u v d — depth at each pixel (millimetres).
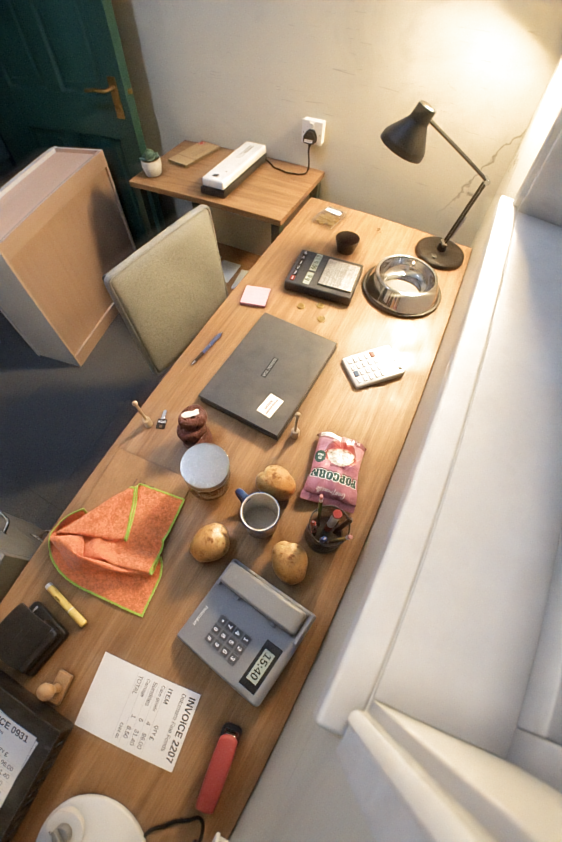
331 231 1257
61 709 629
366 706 312
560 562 356
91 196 1598
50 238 1461
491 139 1078
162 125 1575
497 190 1175
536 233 625
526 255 593
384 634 339
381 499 823
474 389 469
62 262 1571
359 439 891
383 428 904
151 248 998
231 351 1012
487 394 462
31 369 1902
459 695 312
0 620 699
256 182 1400
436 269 1171
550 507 393
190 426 810
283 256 1194
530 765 257
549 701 277
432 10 874
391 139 877
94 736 610
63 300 1654
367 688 318
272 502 750
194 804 563
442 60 963
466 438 433
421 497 401
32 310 1544
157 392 953
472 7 832
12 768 571
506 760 281
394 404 935
